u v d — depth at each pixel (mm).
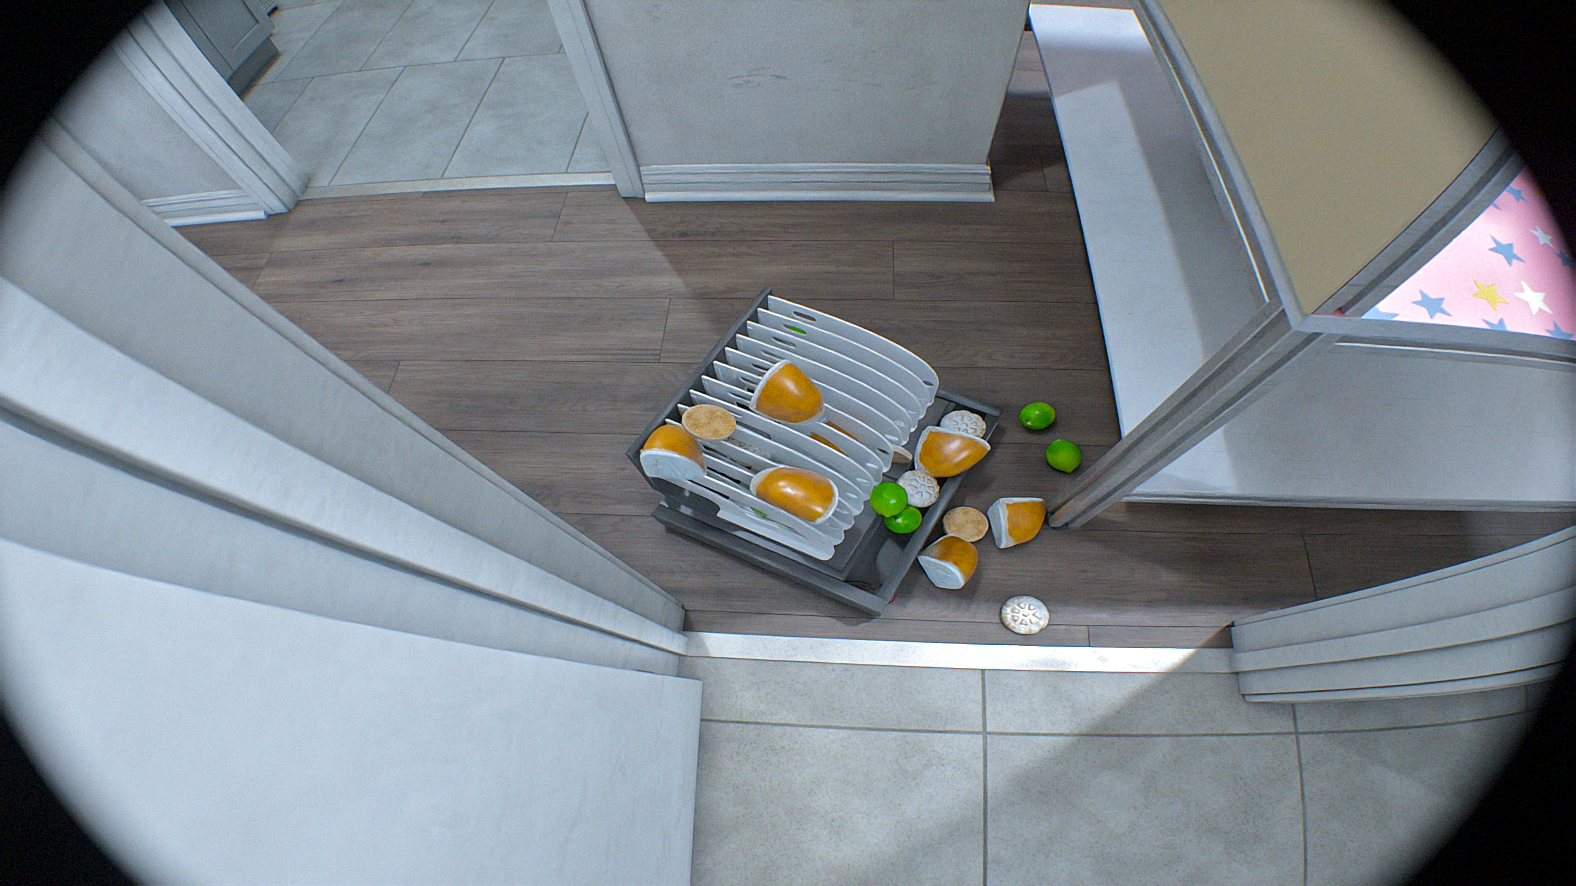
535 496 1194
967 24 1070
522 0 2005
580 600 583
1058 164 1502
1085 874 874
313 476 268
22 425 160
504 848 360
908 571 1094
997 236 1409
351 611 309
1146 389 962
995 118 1264
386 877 252
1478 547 1040
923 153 1367
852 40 1118
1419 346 508
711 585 1102
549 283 1420
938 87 1204
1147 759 940
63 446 173
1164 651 1007
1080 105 1260
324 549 290
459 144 1665
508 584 448
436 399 1302
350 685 244
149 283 199
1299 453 902
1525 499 843
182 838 160
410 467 355
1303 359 541
